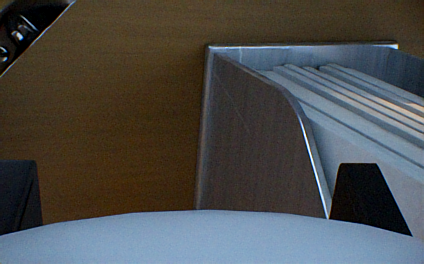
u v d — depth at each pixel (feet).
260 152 0.531
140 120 0.599
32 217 0.236
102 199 0.610
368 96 0.556
